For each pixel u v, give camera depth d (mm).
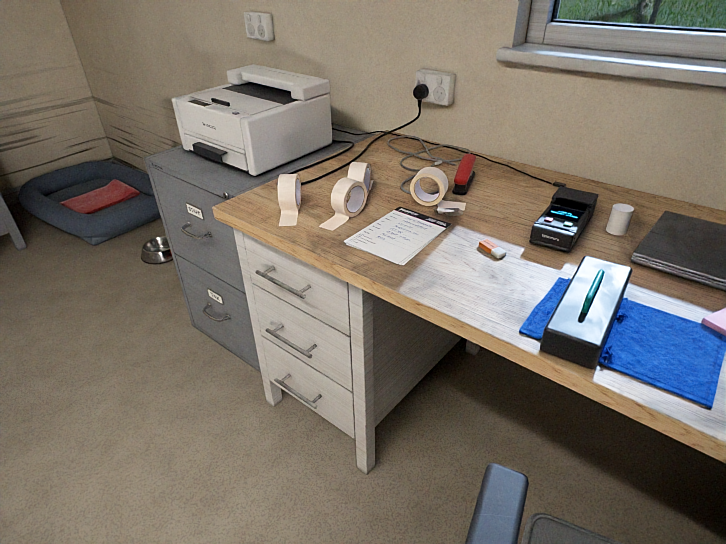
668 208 1197
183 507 1393
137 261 2427
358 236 1118
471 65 1433
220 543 1311
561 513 1358
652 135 1223
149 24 2355
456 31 1417
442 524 1337
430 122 1605
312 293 1208
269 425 1610
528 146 1432
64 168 3000
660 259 978
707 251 997
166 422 1631
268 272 1253
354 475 1458
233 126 1417
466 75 1456
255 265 1324
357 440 1397
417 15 1472
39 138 2936
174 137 2679
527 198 1258
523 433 1567
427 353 1587
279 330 1403
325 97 1570
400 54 1565
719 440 672
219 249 1573
